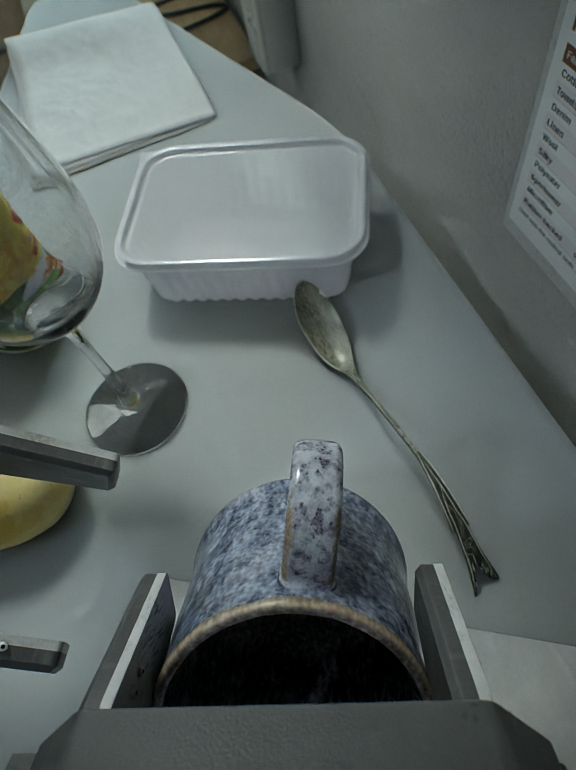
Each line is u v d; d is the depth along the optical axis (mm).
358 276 398
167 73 552
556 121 312
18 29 1002
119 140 505
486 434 326
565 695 258
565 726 252
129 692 144
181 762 108
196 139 500
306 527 157
